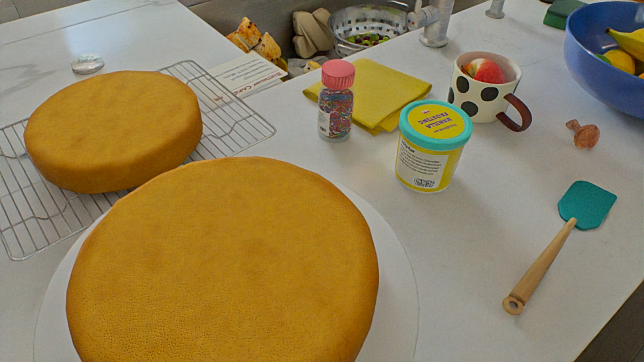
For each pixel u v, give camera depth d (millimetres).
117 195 557
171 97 633
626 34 735
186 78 744
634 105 646
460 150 548
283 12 1224
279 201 373
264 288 315
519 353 440
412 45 870
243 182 389
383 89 740
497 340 449
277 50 1104
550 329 458
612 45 823
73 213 558
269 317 299
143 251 336
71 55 826
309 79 779
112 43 859
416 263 514
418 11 795
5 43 855
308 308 305
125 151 553
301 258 334
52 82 762
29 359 427
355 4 1376
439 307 475
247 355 281
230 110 713
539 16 973
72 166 533
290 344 287
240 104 724
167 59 819
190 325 295
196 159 631
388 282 368
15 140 654
